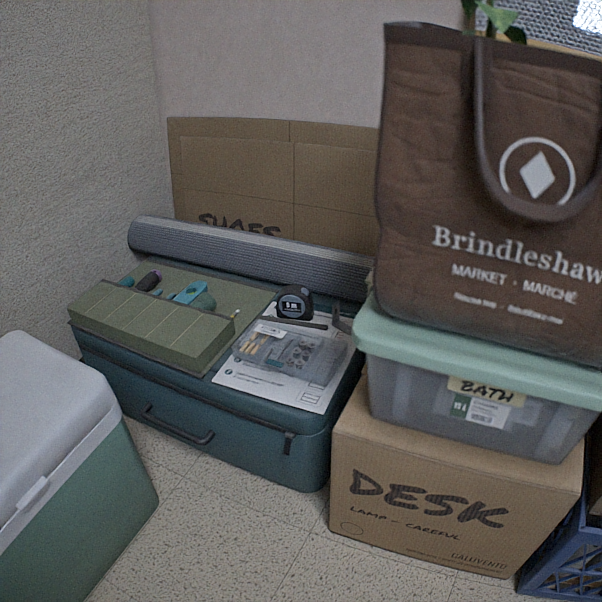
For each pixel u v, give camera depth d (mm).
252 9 895
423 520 667
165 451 998
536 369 476
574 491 495
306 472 840
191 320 882
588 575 537
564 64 305
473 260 457
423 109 392
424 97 385
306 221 1109
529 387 460
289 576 744
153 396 943
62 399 635
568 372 466
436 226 453
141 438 1028
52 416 605
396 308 533
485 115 368
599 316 409
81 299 958
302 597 706
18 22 673
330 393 772
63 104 872
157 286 1061
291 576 744
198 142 1139
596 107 311
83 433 633
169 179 1285
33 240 904
